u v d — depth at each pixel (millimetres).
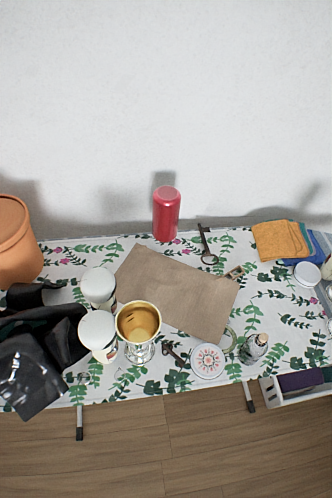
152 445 1149
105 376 490
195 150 595
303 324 585
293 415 1264
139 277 619
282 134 595
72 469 1062
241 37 430
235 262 669
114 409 1223
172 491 1049
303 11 403
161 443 1157
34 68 415
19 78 422
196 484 1071
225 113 538
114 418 1201
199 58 449
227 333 559
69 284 594
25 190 600
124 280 611
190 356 511
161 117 525
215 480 1085
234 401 1288
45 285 527
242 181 687
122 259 646
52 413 1184
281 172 683
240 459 1140
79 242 665
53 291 581
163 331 550
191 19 399
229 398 1294
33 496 980
